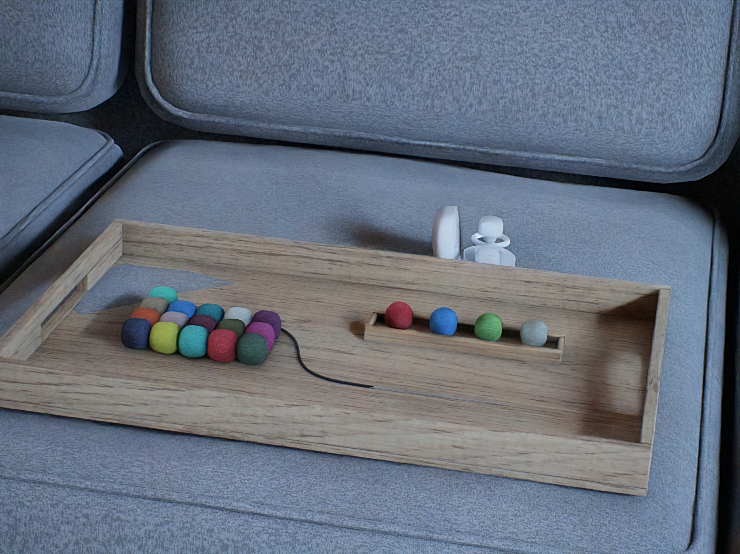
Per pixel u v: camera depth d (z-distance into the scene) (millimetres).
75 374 1107
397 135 1583
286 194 1512
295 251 1328
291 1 1549
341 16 1544
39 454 1098
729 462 1257
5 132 1626
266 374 1178
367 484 1072
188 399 1098
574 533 1047
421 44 1535
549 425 1132
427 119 1556
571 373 1205
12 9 1594
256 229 1448
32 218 1484
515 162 1575
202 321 1205
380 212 1476
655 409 1104
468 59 1528
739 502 1126
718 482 1158
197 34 1577
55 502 1079
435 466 1083
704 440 1176
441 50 1531
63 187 1552
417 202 1493
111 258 1329
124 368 1174
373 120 1570
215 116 1610
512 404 1157
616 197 1567
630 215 1508
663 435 1149
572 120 1530
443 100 1542
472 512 1056
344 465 1089
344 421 1084
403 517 1058
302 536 1056
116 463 1091
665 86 1513
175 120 1621
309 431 1090
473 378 1190
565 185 1600
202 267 1340
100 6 1607
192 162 1581
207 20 1572
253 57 1570
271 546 1059
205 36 1576
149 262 1344
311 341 1229
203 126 1616
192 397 1097
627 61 1513
